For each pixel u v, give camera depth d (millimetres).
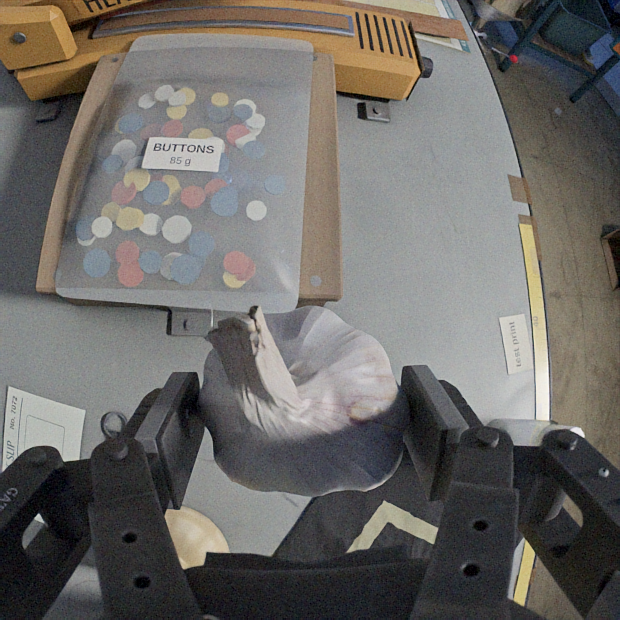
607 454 1268
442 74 384
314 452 92
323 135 265
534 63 1673
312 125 266
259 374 76
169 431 88
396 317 317
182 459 96
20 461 66
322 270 246
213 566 52
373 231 329
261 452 93
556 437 74
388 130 353
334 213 254
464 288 332
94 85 249
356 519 279
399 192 340
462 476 67
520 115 1526
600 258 1441
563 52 1353
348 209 329
